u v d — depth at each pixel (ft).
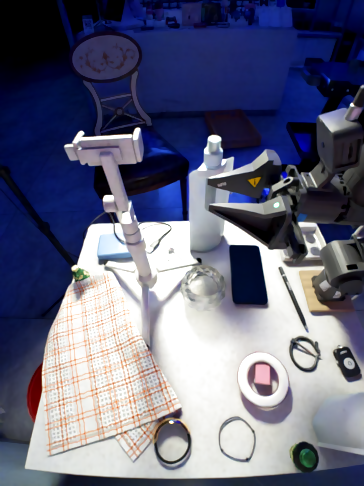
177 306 1.547
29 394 2.588
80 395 1.224
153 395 1.190
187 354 1.361
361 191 0.788
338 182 0.840
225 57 6.842
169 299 1.579
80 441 1.096
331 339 1.376
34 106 9.752
